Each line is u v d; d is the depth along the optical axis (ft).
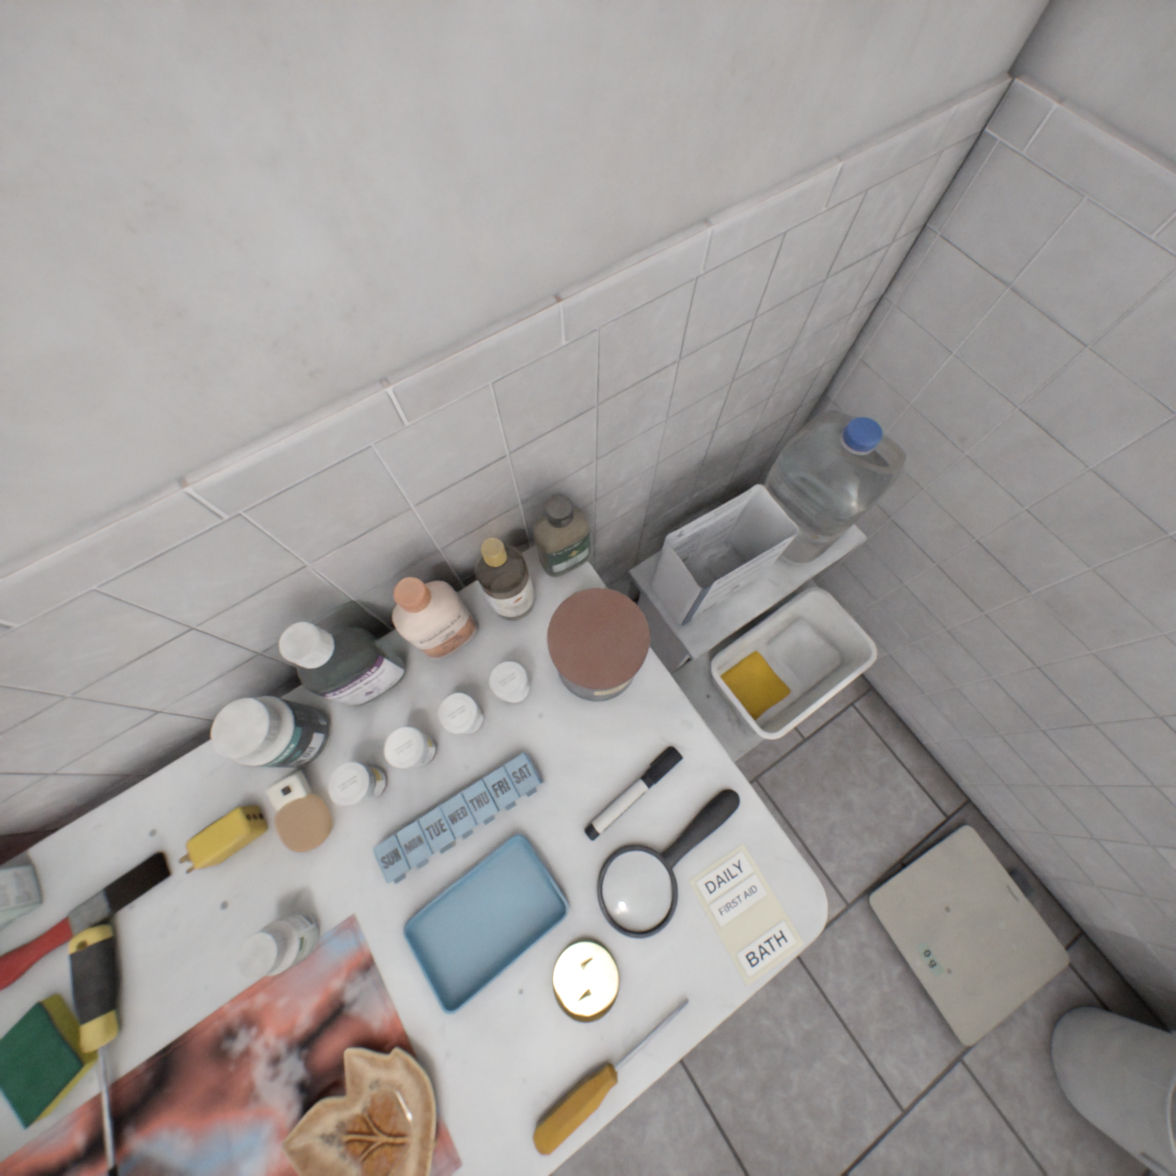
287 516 1.493
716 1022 1.787
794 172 1.613
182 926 1.897
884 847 4.122
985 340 2.338
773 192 1.604
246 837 1.901
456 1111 1.706
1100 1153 3.462
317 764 2.096
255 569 1.593
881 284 2.519
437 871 1.957
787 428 3.441
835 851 4.114
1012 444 2.477
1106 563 2.402
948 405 2.642
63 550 1.189
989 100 1.835
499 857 1.960
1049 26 1.708
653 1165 3.451
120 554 1.276
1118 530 2.288
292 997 1.817
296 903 1.921
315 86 0.833
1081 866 3.567
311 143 0.887
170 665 1.725
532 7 0.912
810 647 3.845
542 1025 1.787
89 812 2.039
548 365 1.618
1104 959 3.844
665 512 3.374
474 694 2.192
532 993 1.820
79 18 0.657
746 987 1.822
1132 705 2.654
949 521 3.003
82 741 1.780
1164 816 2.832
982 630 3.216
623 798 1.999
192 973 1.846
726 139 1.369
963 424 2.629
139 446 1.128
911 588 3.544
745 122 1.361
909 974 3.823
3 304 0.827
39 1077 1.683
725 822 2.011
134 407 1.059
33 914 1.913
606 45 1.027
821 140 1.570
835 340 2.738
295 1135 1.639
